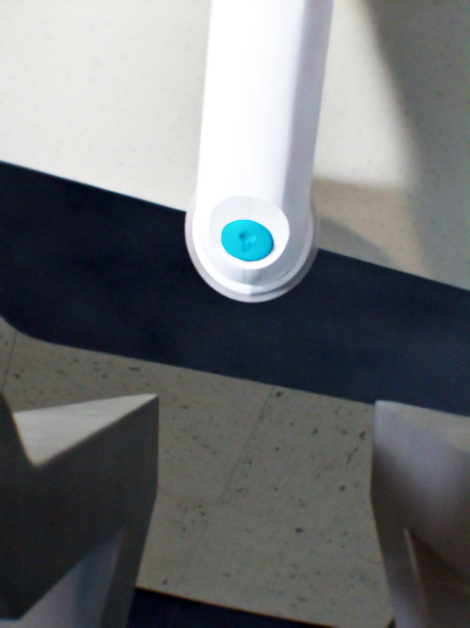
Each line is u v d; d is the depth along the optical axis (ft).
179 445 6.305
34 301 3.282
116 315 3.291
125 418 0.471
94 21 1.390
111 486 0.453
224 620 3.266
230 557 6.918
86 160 1.526
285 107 1.197
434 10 1.332
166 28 1.386
